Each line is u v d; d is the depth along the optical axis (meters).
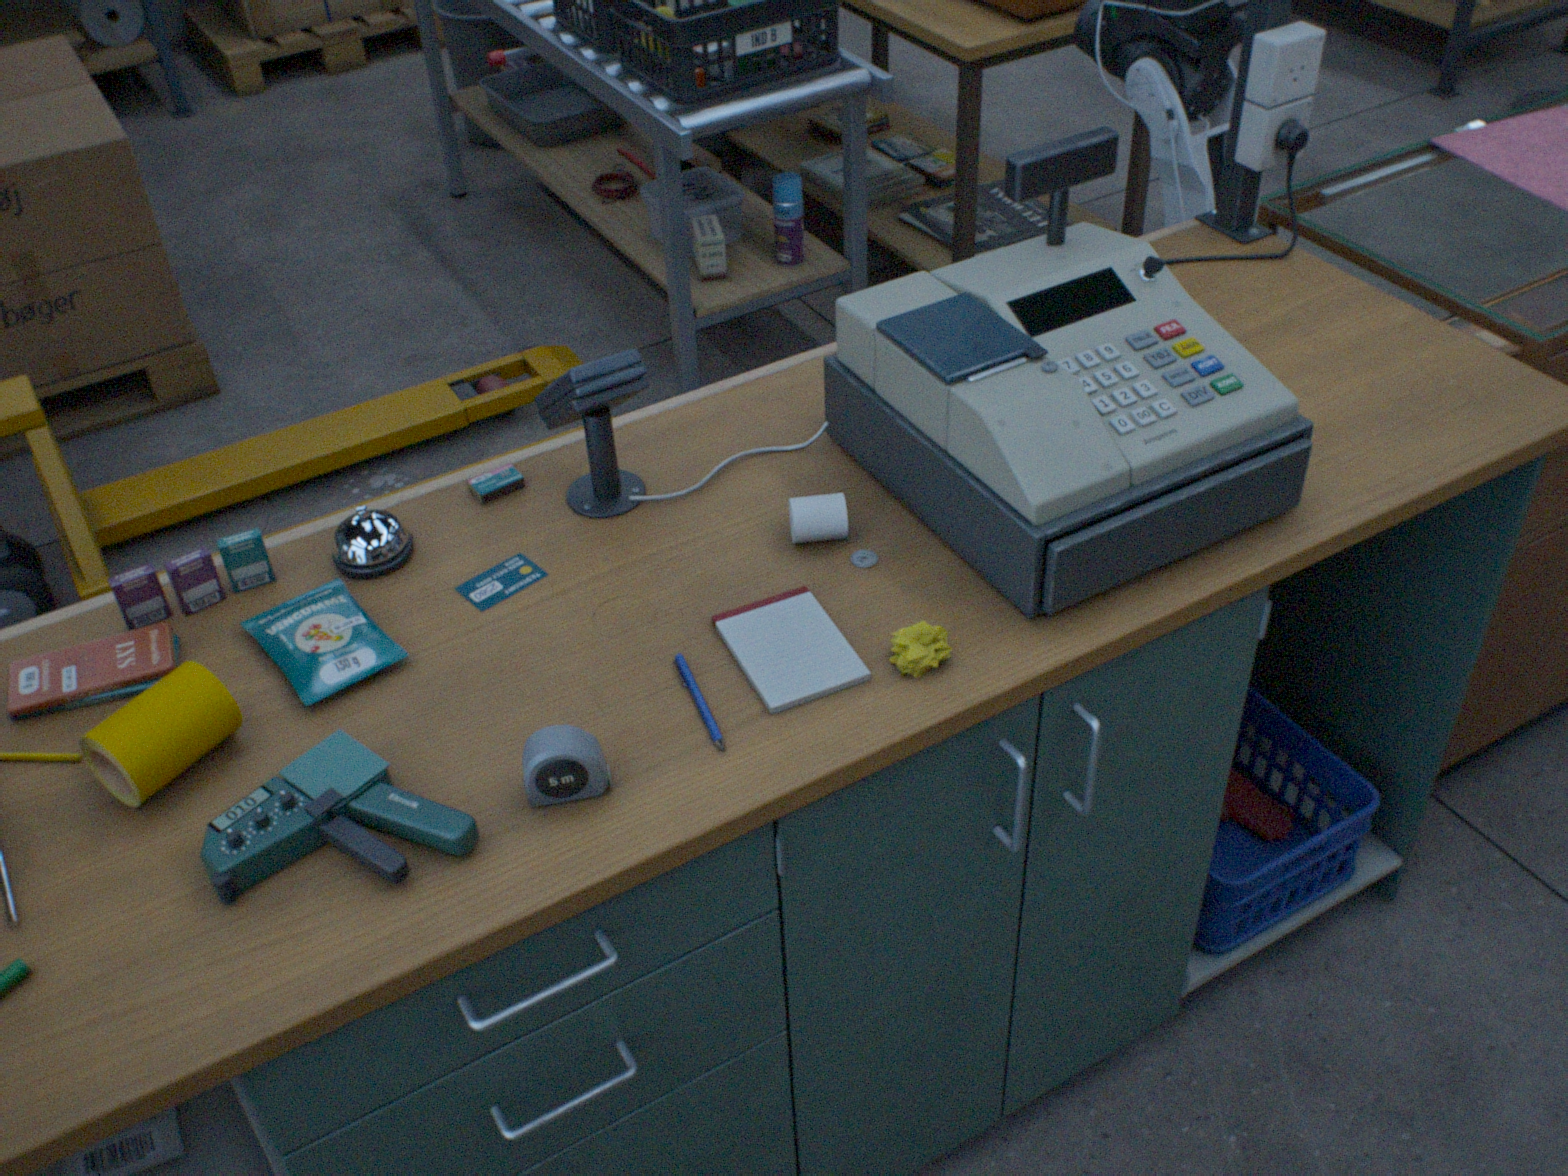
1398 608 2.091
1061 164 1.617
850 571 1.559
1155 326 1.586
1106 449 1.458
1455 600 1.994
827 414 1.726
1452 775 2.533
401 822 1.278
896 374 1.563
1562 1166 1.992
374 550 1.569
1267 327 1.902
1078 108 4.784
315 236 4.308
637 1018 1.426
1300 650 2.304
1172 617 1.495
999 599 1.514
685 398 1.831
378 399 3.447
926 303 1.609
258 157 4.763
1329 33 5.194
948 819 1.519
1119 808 1.690
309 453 3.287
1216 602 1.522
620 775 1.348
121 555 3.171
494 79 4.189
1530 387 1.770
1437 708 2.093
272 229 4.356
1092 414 1.470
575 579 1.568
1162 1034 2.172
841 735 1.375
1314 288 1.973
